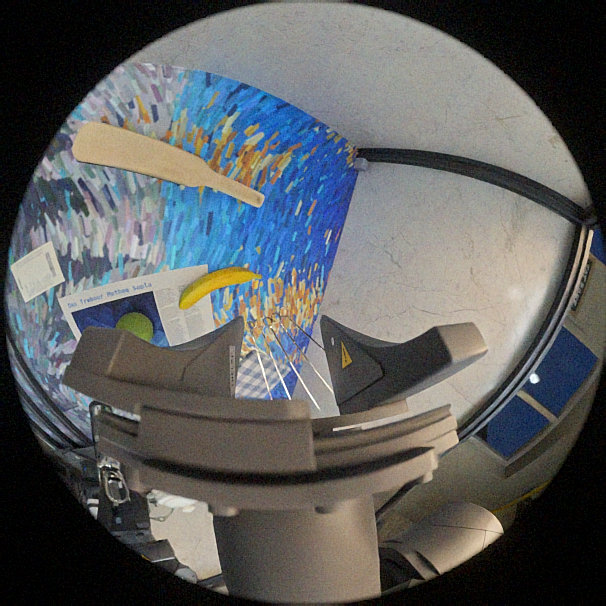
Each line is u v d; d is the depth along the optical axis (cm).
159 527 22.8
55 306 12.1
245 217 31.1
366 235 44.4
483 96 6.0
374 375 6.5
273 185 31.0
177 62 7.2
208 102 15.4
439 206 29.7
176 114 13.9
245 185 27.8
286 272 44.2
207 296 33.5
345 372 9.6
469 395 28.2
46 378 10.7
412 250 36.3
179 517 32.0
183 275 28.4
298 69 12.7
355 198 44.7
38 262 7.8
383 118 21.1
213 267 31.7
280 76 14.5
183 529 27.6
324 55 9.4
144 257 22.3
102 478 8.5
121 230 17.8
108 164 8.3
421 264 35.3
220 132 19.8
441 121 15.1
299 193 35.4
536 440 42.4
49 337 11.6
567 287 10.7
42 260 8.4
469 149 17.6
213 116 17.5
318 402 67.3
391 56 7.1
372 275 45.0
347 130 29.6
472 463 73.3
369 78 12.2
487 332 25.7
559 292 12.7
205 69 10.7
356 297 49.5
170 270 26.4
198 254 28.6
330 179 38.2
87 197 11.4
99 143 6.0
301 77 14.5
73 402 16.3
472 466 72.6
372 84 13.3
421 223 33.6
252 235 33.9
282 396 74.9
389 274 41.5
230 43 6.5
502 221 20.5
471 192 23.8
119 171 13.3
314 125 28.0
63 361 14.4
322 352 62.2
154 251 23.1
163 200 20.4
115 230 17.1
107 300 19.8
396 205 36.9
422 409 36.9
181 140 17.0
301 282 49.2
